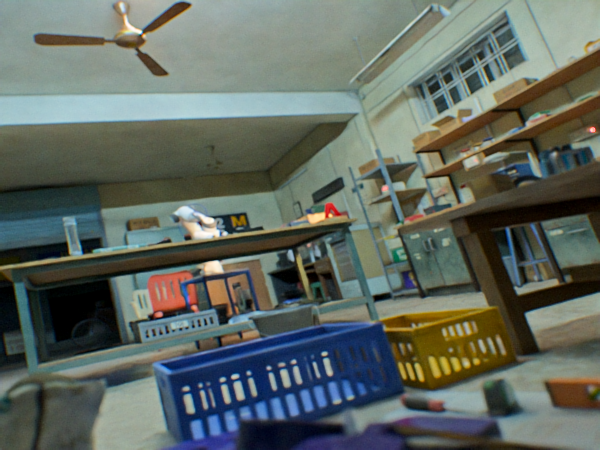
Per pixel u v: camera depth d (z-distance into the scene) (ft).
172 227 24.806
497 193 4.487
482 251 4.486
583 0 11.420
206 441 2.905
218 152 24.507
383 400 3.719
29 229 23.664
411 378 4.220
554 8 12.073
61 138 19.029
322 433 2.362
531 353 4.308
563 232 10.650
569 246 10.581
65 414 2.558
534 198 4.175
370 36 15.809
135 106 16.410
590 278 4.588
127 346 8.403
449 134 14.593
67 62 13.876
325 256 23.638
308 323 8.227
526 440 1.944
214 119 17.560
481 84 21.261
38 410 2.416
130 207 26.028
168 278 15.509
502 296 4.394
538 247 13.682
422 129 17.030
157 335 8.468
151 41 13.657
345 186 22.173
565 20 11.881
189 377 3.342
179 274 15.657
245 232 9.867
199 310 17.297
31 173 22.237
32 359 7.639
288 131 23.433
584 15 11.459
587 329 4.924
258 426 2.433
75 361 7.851
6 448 2.301
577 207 5.124
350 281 19.433
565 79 11.678
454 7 14.841
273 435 2.360
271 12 13.401
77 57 13.726
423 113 17.205
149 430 4.290
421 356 3.763
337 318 13.928
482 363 3.978
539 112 11.762
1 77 13.977
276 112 18.352
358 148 20.243
